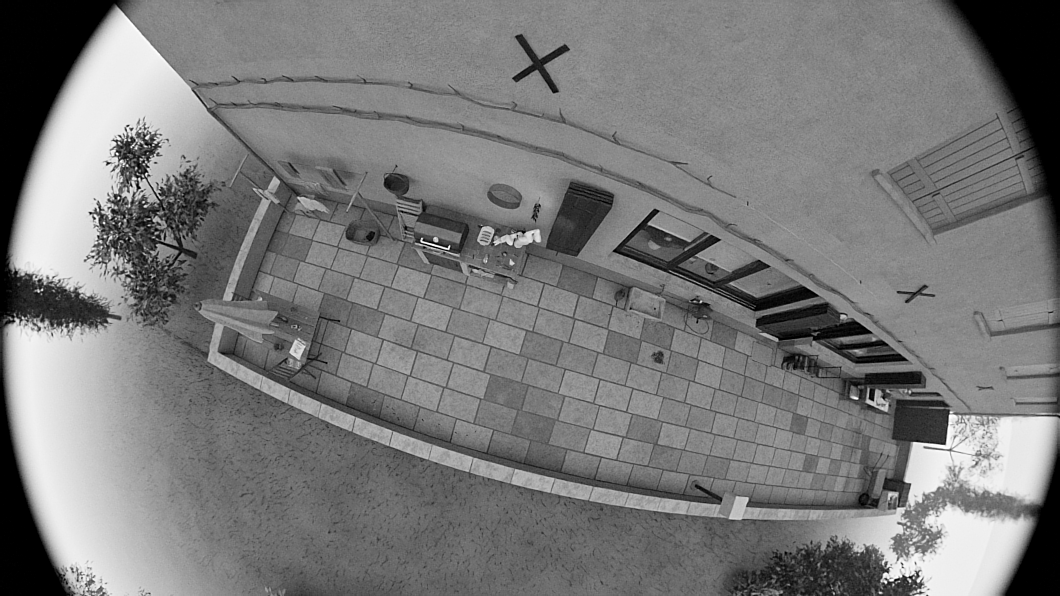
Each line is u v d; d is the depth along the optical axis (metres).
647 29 1.254
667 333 5.478
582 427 5.135
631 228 3.559
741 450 5.453
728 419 5.474
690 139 1.978
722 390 5.515
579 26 1.361
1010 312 1.162
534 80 1.876
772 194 2.129
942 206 1.139
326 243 4.914
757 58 1.140
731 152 1.925
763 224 2.545
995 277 1.078
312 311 4.094
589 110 2.038
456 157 3.077
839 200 1.777
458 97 2.185
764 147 1.731
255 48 1.528
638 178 2.651
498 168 3.122
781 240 2.636
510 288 5.208
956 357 2.517
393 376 4.854
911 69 0.596
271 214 4.555
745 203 2.392
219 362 4.002
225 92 2.049
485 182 3.460
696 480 5.260
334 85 2.116
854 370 5.191
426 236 4.050
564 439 5.080
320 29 1.462
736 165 2.025
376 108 2.431
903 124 0.899
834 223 2.032
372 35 1.571
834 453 5.803
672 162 2.198
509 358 5.108
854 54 0.771
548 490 4.502
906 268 1.911
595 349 5.286
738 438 5.468
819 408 5.830
